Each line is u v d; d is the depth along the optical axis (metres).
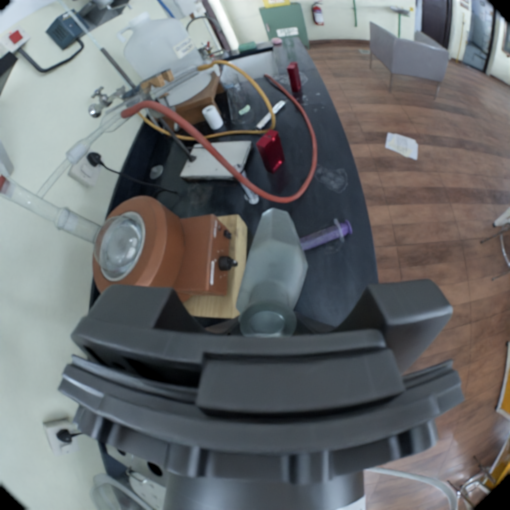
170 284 0.324
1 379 0.147
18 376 0.197
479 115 1.088
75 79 0.341
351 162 0.466
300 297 0.412
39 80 0.223
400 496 0.440
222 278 0.363
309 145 0.518
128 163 0.610
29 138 0.263
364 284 0.379
